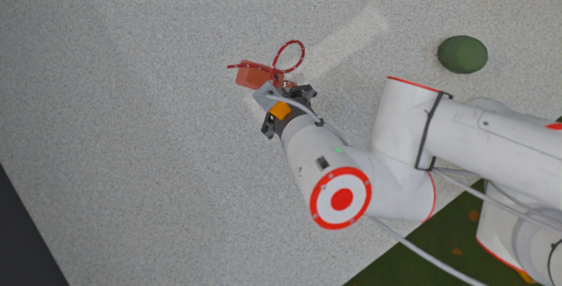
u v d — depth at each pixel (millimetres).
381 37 748
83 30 751
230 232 701
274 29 751
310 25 752
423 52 744
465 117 357
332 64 742
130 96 734
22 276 622
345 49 745
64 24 753
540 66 740
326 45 746
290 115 482
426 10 755
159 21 753
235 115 729
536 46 746
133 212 706
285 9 756
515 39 747
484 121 345
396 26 751
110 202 709
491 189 572
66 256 696
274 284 690
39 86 737
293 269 693
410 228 702
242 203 708
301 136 419
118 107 731
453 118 362
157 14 755
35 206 708
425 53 744
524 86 735
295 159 399
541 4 757
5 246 627
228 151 720
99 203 708
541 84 736
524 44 746
